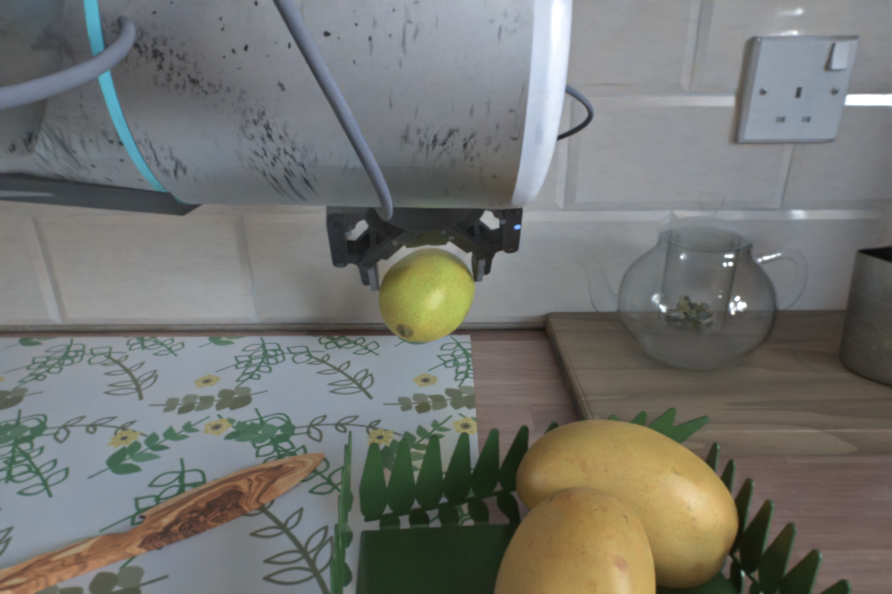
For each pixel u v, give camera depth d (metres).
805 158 0.529
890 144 0.524
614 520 0.238
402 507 0.338
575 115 0.517
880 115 0.514
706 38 0.491
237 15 0.141
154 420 0.449
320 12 0.141
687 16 0.484
